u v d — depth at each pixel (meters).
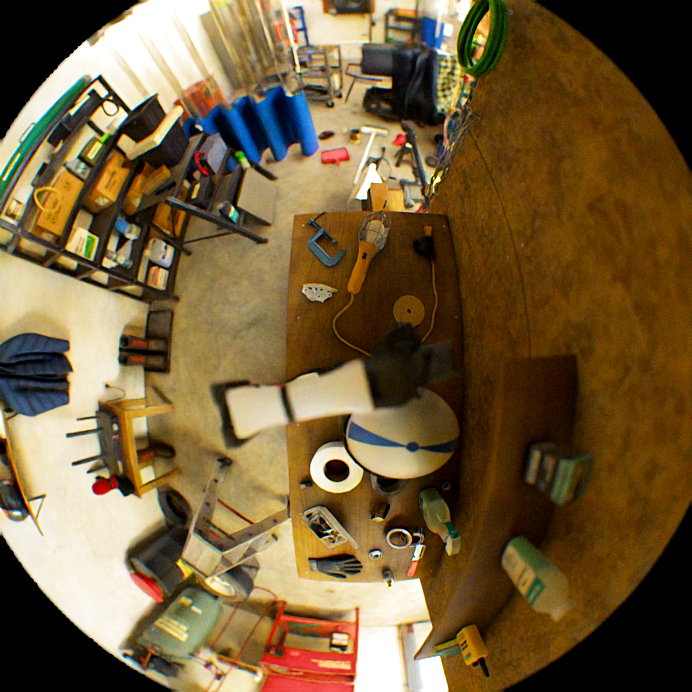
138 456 1.310
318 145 1.732
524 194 0.319
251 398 0.282
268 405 0.281
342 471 0.677
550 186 0.240
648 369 0.099
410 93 1.321
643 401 0.101
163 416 1.672
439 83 1.159
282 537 1.480
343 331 0.726
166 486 1.596
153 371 1.695
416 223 0.750
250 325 1.693
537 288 0.338
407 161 1.692
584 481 0.136
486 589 0.199
